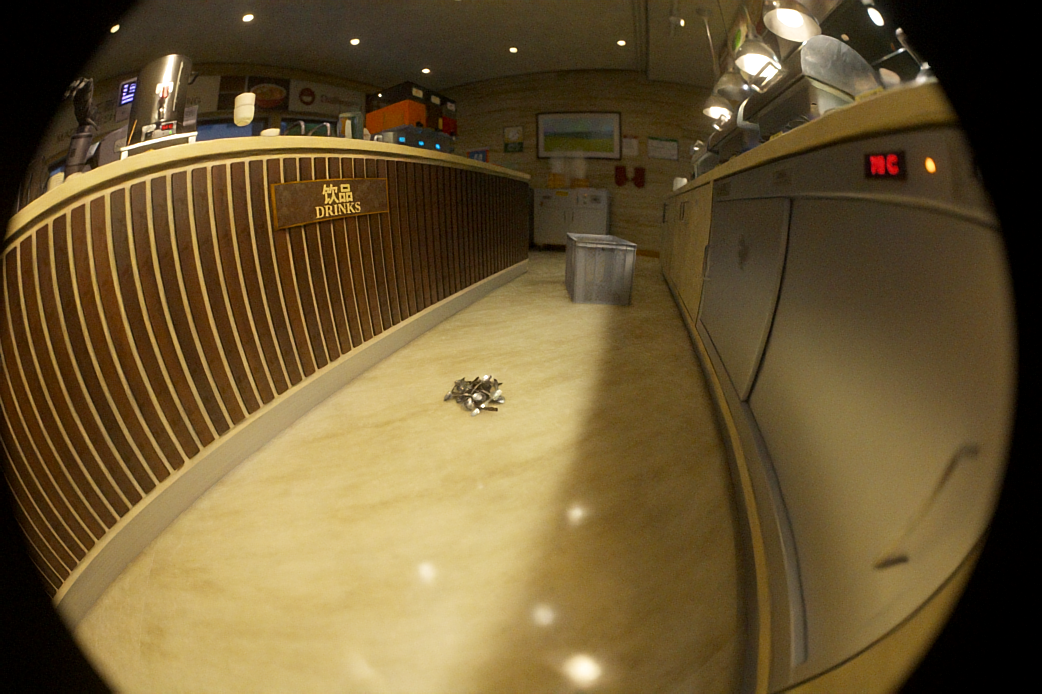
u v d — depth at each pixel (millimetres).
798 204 406
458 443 849
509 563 529
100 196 179
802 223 402
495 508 653
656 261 3772
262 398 758
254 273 673
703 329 1132
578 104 3506
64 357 163
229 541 470
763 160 497
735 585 403
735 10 896
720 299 940
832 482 258
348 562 503
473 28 2168
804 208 384
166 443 455
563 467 761
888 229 158
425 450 822
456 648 371
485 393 1074
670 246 2296
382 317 1235
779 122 570
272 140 582
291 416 895
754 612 320
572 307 1908
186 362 514
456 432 891
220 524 503
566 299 2064
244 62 1497
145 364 398
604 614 417
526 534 590
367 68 2766
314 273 876
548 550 552
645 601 426
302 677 261
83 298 205
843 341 288
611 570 498
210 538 457
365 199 994
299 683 248
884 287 186
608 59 2771
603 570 500
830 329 327
